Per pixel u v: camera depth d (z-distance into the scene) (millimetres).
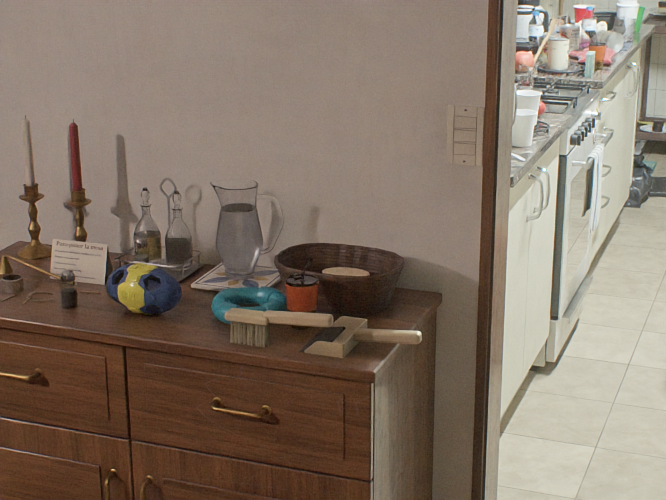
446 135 2583
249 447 2442
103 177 2899
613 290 5137
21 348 2561
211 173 2799
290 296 2447
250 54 2682
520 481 3654
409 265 2697
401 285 2718
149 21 2742
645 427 3977
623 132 5469
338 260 2680
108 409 2531
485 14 2482
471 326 2689
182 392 2455
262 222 2790
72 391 2548
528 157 3530
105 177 2898
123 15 2760
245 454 2450
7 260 2786
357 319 2453
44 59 2862
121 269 2539
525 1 5273
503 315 2774
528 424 3999
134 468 2554
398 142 2624
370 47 2585
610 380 4311
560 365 4431
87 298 2638
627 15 5474
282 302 2514
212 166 2793
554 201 4117
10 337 2566
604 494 3582
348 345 2357
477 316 2677
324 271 2617
